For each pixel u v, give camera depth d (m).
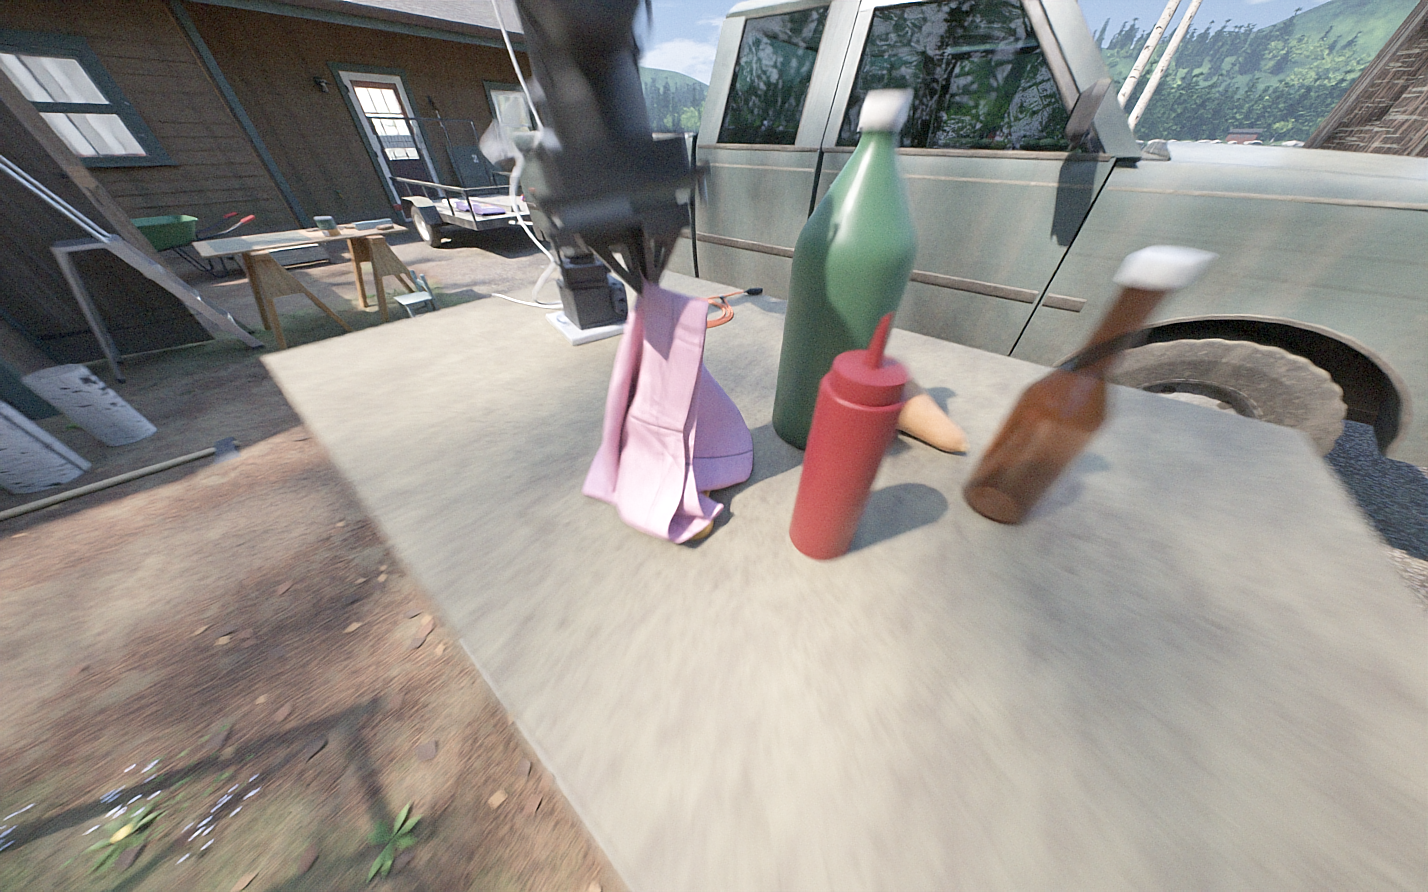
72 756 1.018
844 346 0.349
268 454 1.972
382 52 6.030
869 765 0.221
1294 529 0.357
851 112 2.058
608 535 0.345
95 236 2.262
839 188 0.306
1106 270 1.424
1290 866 0.191
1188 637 0.279
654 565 0.322
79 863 0.870
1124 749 0.227
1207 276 1.285
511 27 6.584
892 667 0.261
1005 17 1.881
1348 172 1.154
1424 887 0.186
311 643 1.247
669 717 0.238
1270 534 0.352
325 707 1.109
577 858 0.882
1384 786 0.215
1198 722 0.238
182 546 1.533
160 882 0.849
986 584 0.310
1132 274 0.242
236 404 2.328
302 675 1.173
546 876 0.860
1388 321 1.119
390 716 1.093
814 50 2.620
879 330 0.218
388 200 6.756
